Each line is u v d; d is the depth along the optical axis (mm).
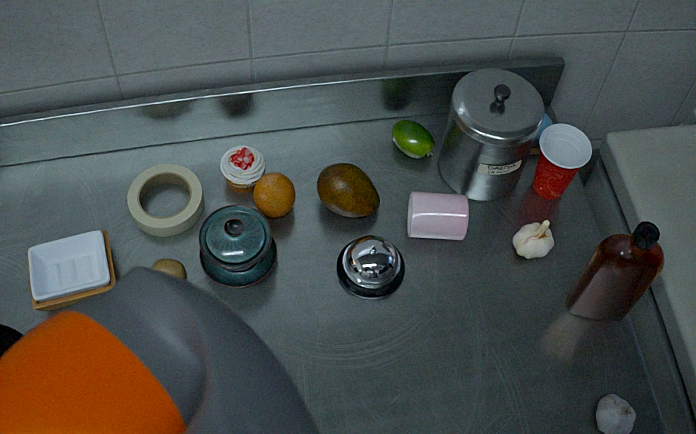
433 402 997
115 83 1092
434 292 1082
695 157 1239
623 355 1043
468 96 1063
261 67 1125
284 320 1048
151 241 1100
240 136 1206
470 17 1109
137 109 1109
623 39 1203
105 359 381
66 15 960
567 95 1311
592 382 1020
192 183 1126
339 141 1211
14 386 361
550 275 1105
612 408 955
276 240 1112
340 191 1081
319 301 1066
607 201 1283
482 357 1034
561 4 1112
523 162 1112
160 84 1114
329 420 977
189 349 402
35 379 364
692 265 1126
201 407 333
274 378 366
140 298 411
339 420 978
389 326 1052
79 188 1141
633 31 1189
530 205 1167
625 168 1218
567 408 999
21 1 920
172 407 386
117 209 1125
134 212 1095
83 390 366
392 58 1159
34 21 955
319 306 1062
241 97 1132
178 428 387
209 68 1106
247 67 1119
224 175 1125
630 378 1025
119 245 1093
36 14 946
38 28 967
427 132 1179
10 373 368
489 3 1089
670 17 1170
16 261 1068
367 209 1107
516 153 1067
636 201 1188
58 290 1025
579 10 1129
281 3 1023
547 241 1093
